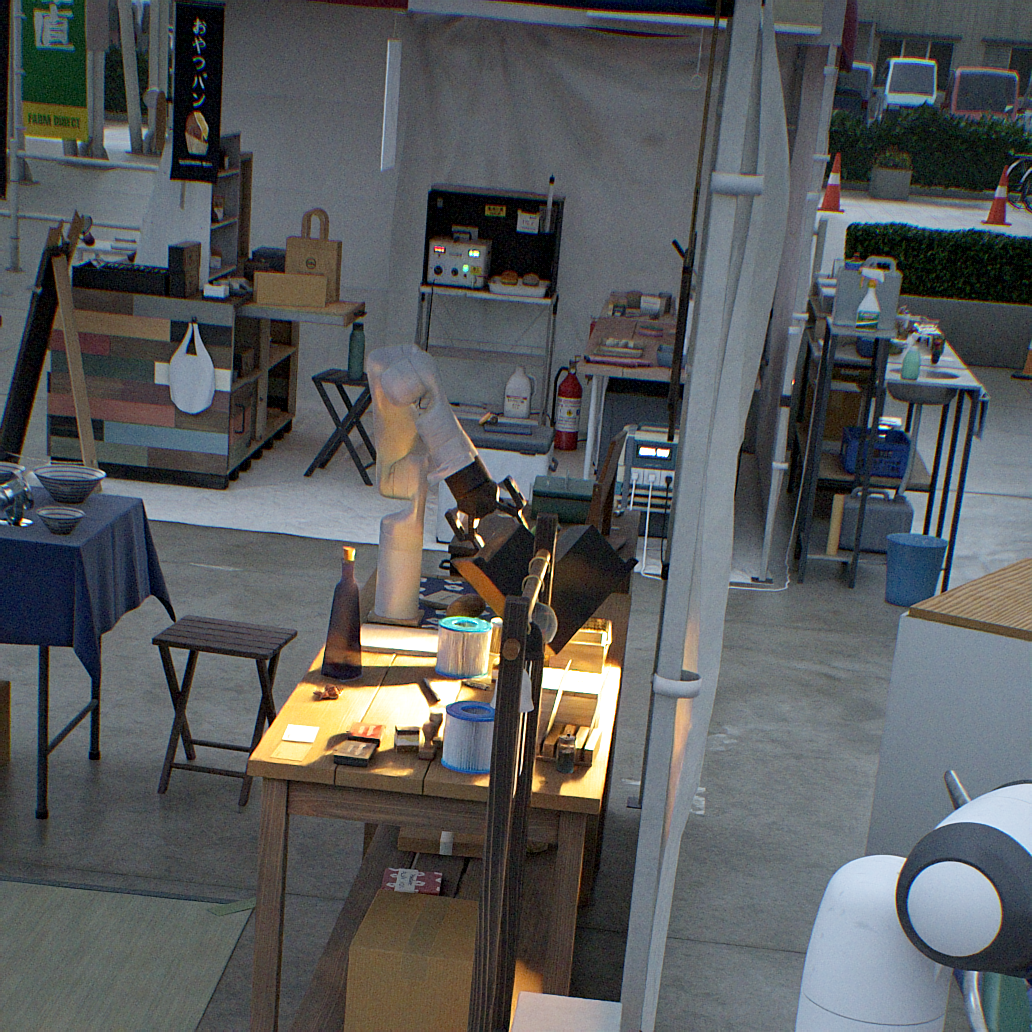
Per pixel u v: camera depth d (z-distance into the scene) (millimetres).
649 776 2882
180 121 8433
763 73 2669
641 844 2914
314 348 11702
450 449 3913
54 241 8897
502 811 3039
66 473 5782
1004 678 4941
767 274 2977
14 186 15992
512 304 11452
